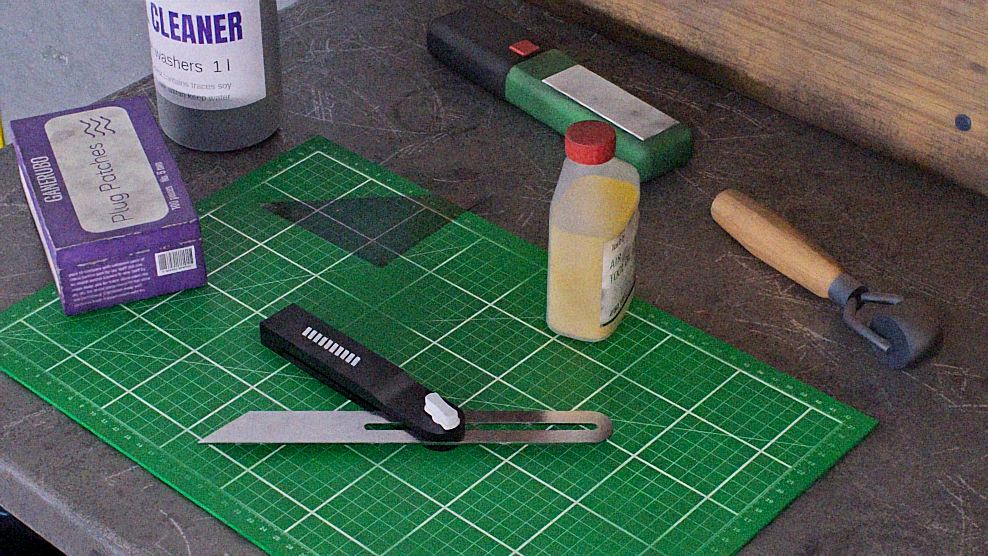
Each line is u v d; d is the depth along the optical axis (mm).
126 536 1033
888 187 1301
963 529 1040
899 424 1108
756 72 1374
